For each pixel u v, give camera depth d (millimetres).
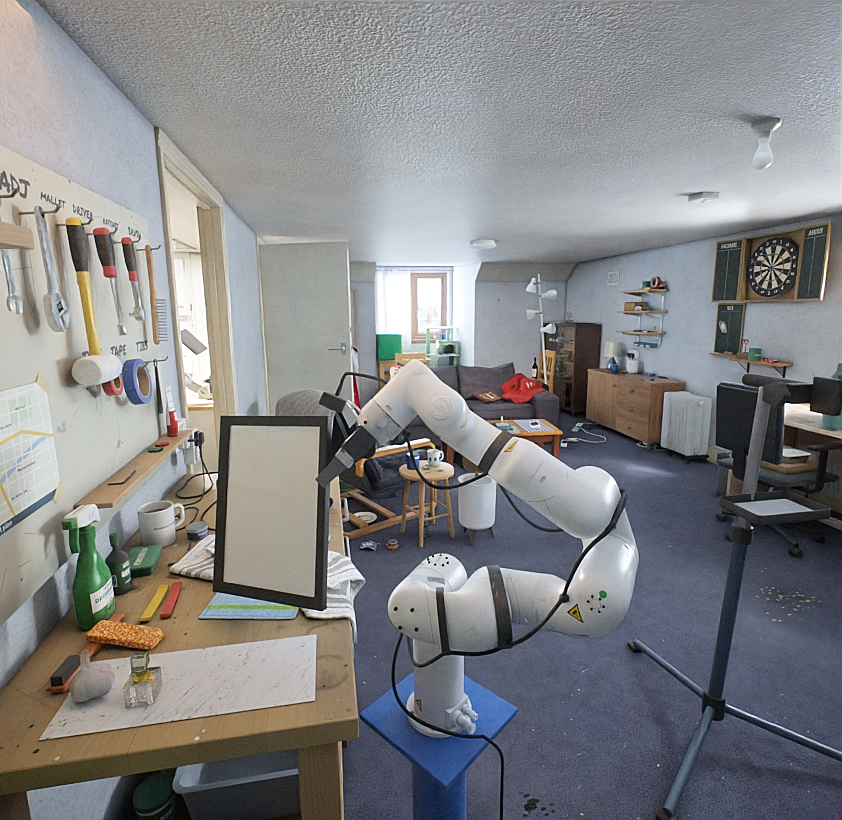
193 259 5151
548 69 1268
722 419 3123
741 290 4163
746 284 4162
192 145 1813
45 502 862
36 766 643
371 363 6985
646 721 1770
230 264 2869
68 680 773
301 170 2160
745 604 2451
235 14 1013
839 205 3109
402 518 3256
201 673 801
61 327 859
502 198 2774
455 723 901
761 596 2516
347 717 714
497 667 2043
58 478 907
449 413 779
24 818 708
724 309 4423
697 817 1437
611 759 1623
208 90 1362
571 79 1326
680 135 1779
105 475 1099
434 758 863
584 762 1614
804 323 3704
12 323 795
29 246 491
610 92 1411
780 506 1462
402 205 2927
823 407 1229
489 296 7122
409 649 899
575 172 2253
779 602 2464
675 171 2260
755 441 1476
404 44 1138
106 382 1049
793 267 3718
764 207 3141
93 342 978
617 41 1138
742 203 3005
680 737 1703
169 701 744
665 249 5166
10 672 802
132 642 856
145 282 1397
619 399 5416
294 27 1063
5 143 848
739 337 4276
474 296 7084
